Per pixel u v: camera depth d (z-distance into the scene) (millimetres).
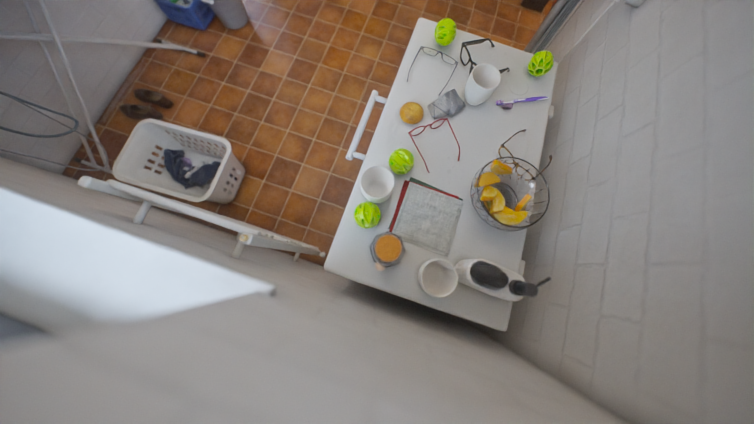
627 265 473
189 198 1228
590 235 585
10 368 121
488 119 753
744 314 302
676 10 539
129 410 122
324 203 1535
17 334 332
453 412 236
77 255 420
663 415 347
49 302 402
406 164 646
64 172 1489
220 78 1687
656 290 410
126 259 423
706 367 320
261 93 1678
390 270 639
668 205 434
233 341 229
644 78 571
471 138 735
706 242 363
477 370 404
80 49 1388
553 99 975
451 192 694
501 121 754
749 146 347
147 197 643
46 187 760
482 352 558
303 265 1124
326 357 263
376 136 720
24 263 412
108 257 422
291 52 1763
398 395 234
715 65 425
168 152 1440
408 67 778
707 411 305
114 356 156
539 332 645
